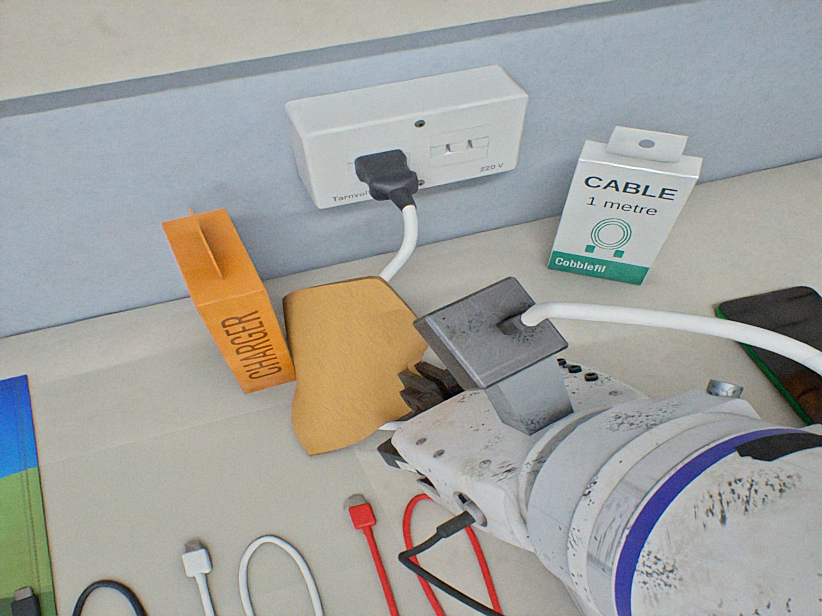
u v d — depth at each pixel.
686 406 0.253
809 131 0.580
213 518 0.410
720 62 0.473
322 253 0.527
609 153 0.428
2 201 0.395
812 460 0.198
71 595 0.383
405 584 0.386
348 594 0.383
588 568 0.224
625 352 0.483
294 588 0.385
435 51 0.393
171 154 0.401
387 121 0.383
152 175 0.411
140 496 0.419
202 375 0.473
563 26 0.405
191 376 0.472
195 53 0.330
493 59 0.411
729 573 0.180
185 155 0.405
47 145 0.371
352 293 0.404
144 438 0.443
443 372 0.418
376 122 0.382
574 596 0.370
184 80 0.362
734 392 0.255
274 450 0.437
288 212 0.475
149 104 0.368
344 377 0.430
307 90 0.391
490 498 0.286
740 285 0.521
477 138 0.418
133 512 0.413
